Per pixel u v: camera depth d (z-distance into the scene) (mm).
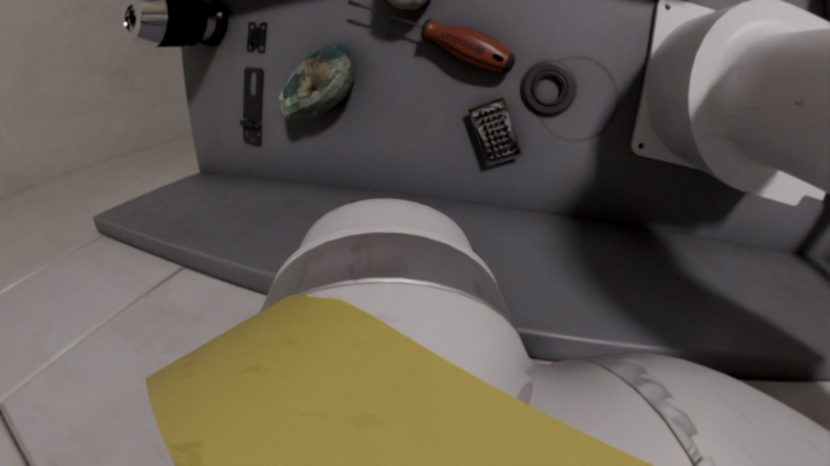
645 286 172
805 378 104
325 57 243
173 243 205
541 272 188
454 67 246
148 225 231
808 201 185
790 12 98
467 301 63
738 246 219
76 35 452
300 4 254
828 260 190
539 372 53
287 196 296
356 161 309
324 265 69
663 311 149
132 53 609
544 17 209
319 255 74
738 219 219
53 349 115
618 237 232
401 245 74
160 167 500
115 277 185
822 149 71
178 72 766
